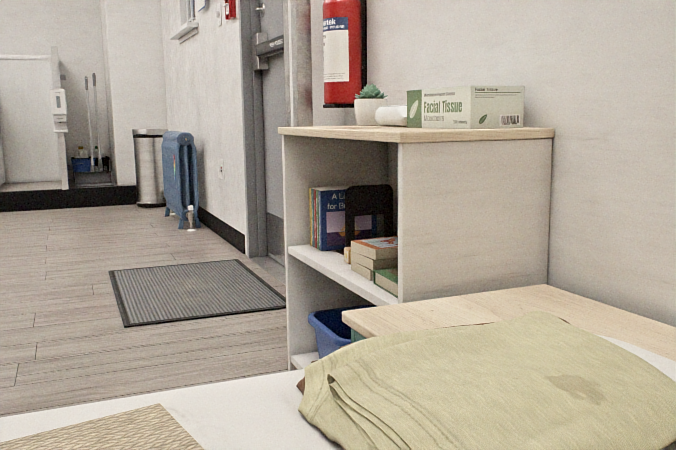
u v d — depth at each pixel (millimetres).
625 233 1057
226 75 3513
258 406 393
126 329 2225
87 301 2573
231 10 3219
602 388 343
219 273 2975
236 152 3433
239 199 3448
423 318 997
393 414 323
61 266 3192
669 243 980
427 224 1124
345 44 1831
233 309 2416
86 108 6114
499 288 1199
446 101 1241
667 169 974
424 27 1587
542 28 1202
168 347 2045
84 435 351
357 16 1838
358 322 986
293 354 1770
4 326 2276
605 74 1071
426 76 1595
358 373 362
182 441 343
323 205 1627
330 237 1646
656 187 994
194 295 2613
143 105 5581
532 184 1193
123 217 4746
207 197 4247
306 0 1977
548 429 310
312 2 1986
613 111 1061
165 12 5299
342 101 1855
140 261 3279
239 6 3130
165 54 5464
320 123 2051
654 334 911
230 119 3503
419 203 1113
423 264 1133
